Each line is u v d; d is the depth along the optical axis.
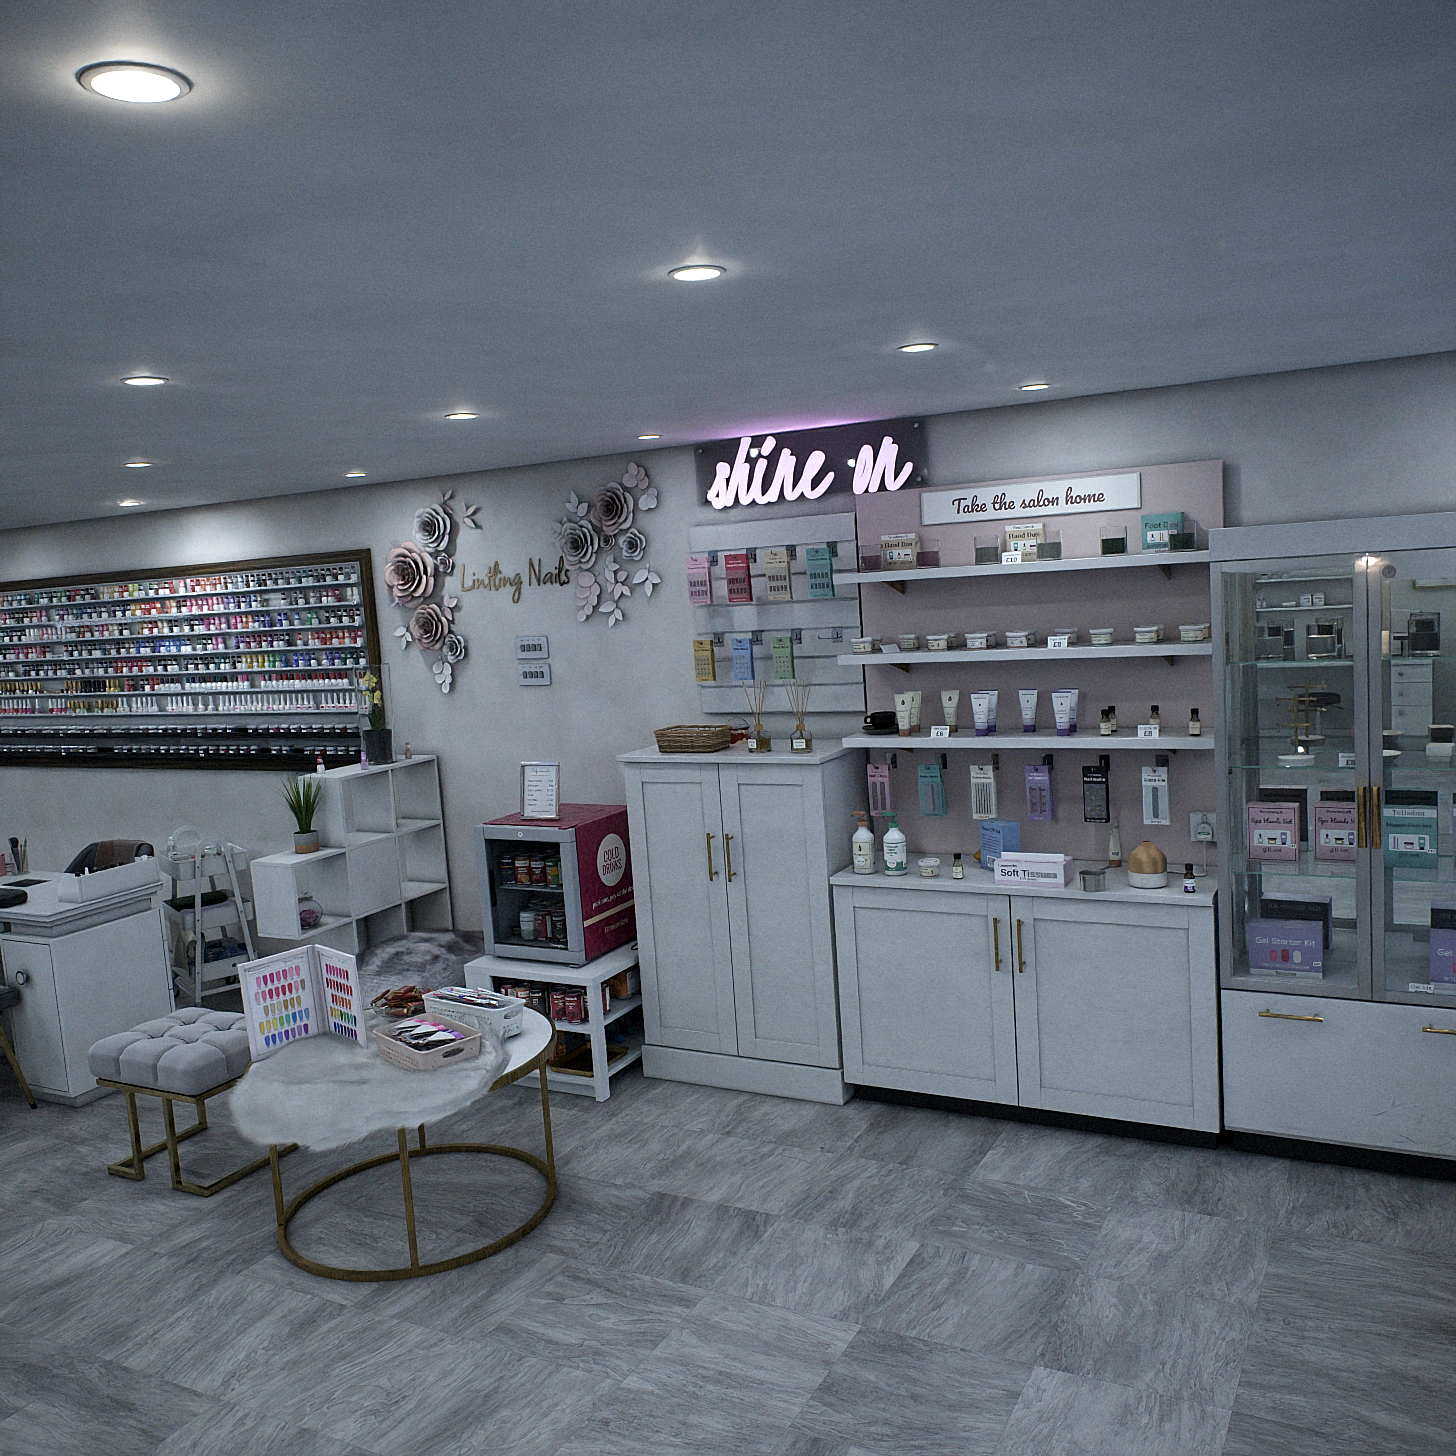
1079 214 1.901
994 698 4.319
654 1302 3.322
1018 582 4.312
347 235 1.750
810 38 1.203
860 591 4.623
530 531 5.260
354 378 2.890
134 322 2.186
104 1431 2.950
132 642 6.434
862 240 1.967
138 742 6.554
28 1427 2.983
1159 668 4.136
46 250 1.724
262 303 2.111
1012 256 2.140
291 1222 3.884
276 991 3.849
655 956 4.754
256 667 6.042
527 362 2.836
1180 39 1.266
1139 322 2.858
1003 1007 4.131
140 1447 2.884
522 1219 3.806
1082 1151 3.995
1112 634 4.190
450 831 5.672
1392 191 1.892
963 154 1.581
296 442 3.974
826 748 4.500
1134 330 2.959
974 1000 4.183
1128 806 4.239
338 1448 2.835
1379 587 3.494
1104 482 4.131
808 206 1.762
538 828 4.700
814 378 3.370
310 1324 3.329
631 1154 4.187
